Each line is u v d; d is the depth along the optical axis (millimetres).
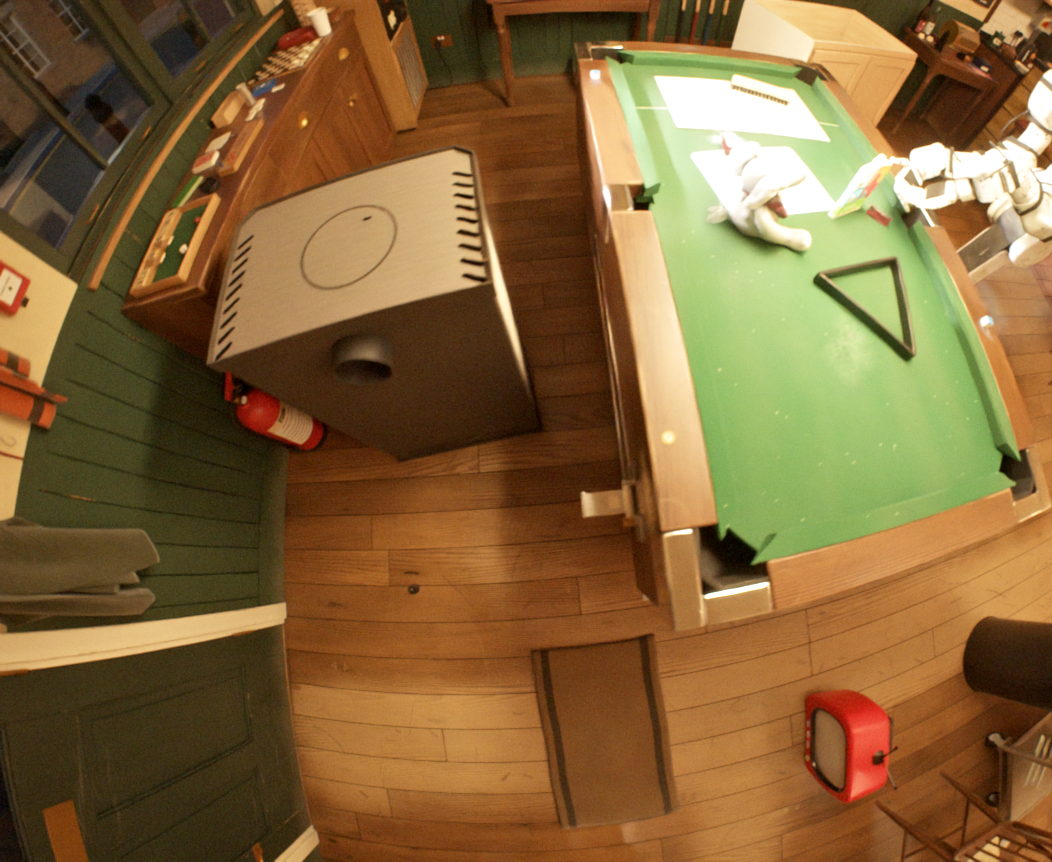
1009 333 1805
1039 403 1647
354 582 1322
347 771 1054
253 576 1143
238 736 835
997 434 740
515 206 1942
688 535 647
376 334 683
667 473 684
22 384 385
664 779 1095
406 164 752
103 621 532
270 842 721
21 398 396
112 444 668
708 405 728
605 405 1587
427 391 970
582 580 1362
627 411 983
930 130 2545
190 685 739
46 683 331
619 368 1052
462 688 1211
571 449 1525
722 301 853
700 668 1254
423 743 1126
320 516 1400
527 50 2244
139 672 584
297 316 620
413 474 1474
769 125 1101
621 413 1071
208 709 764
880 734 882
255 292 639
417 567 1356
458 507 1438
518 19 2018
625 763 1123
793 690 1214
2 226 364
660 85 1155
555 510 1446
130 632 592
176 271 725
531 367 1636
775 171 748
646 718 1183
